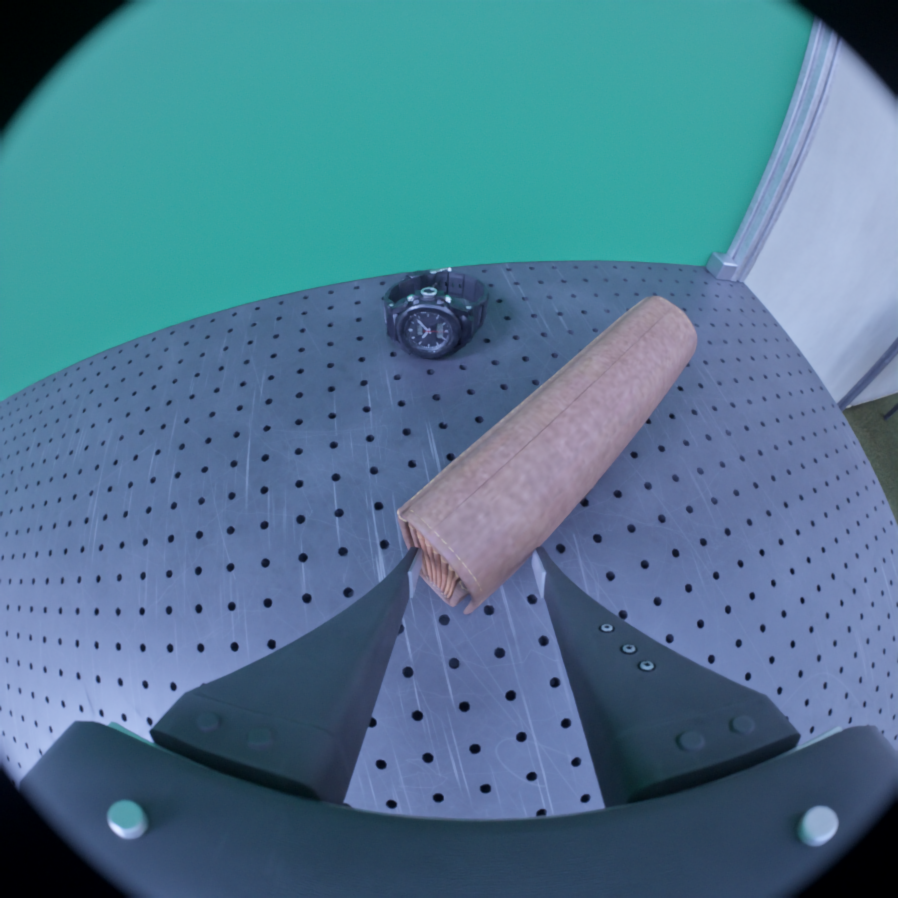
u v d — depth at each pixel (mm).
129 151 163
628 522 233
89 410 265
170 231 240
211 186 223
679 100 220
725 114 225
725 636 192
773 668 177
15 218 136
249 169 224
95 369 293
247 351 300
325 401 273
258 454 249
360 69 181
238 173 223
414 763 158
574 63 195
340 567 213
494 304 335
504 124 242
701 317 349
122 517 216
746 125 232
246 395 275
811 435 277
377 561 216
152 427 257
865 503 240
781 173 258
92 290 245
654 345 170
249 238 277
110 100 117
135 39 86
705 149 265
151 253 248
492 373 291
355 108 208
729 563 217
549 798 148
